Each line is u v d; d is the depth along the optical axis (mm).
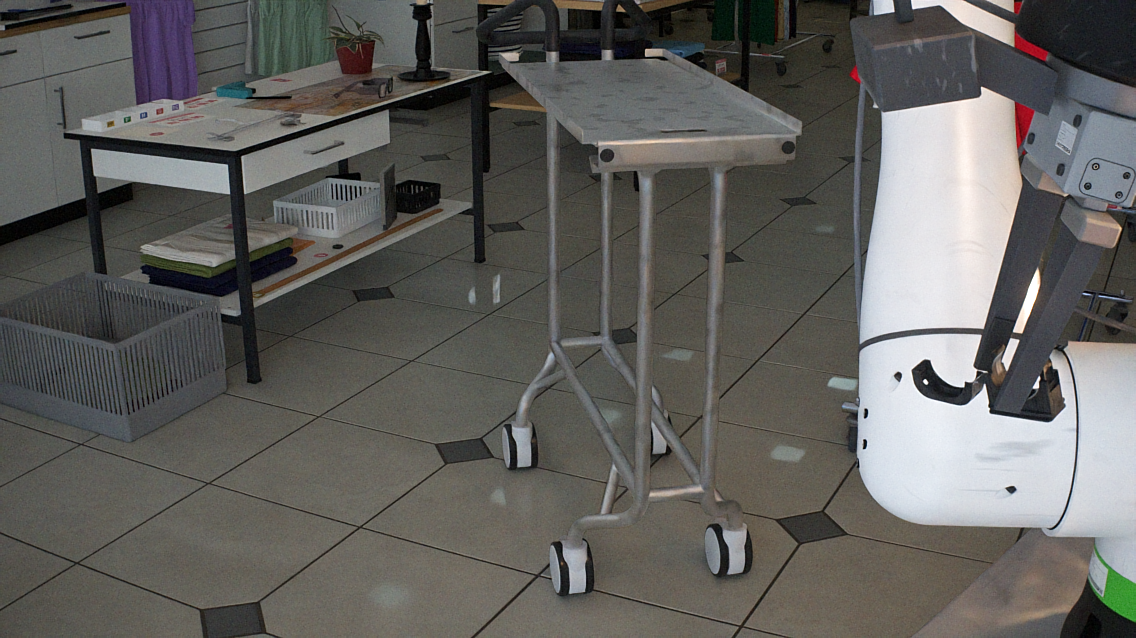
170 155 3161
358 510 2659
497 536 2565
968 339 804
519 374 3349
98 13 4565
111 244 4431
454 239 4469
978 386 673
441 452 2923
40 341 2967
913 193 855
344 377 3324
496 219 4702
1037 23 564
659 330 3648
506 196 5003
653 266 2035
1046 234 646
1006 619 951
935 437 795
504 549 2517
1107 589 851
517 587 2385
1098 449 773
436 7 6392
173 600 2315
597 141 1887
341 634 2227
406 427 3043
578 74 2462
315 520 2615
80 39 4523
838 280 4066
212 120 3367
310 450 2921
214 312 3138
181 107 3492
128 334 3604
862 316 871
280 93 3711
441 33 6474
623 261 4238
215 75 5807
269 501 2691
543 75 2451
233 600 2321
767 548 2517
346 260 3622
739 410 3137
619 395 3224
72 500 2665
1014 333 808
